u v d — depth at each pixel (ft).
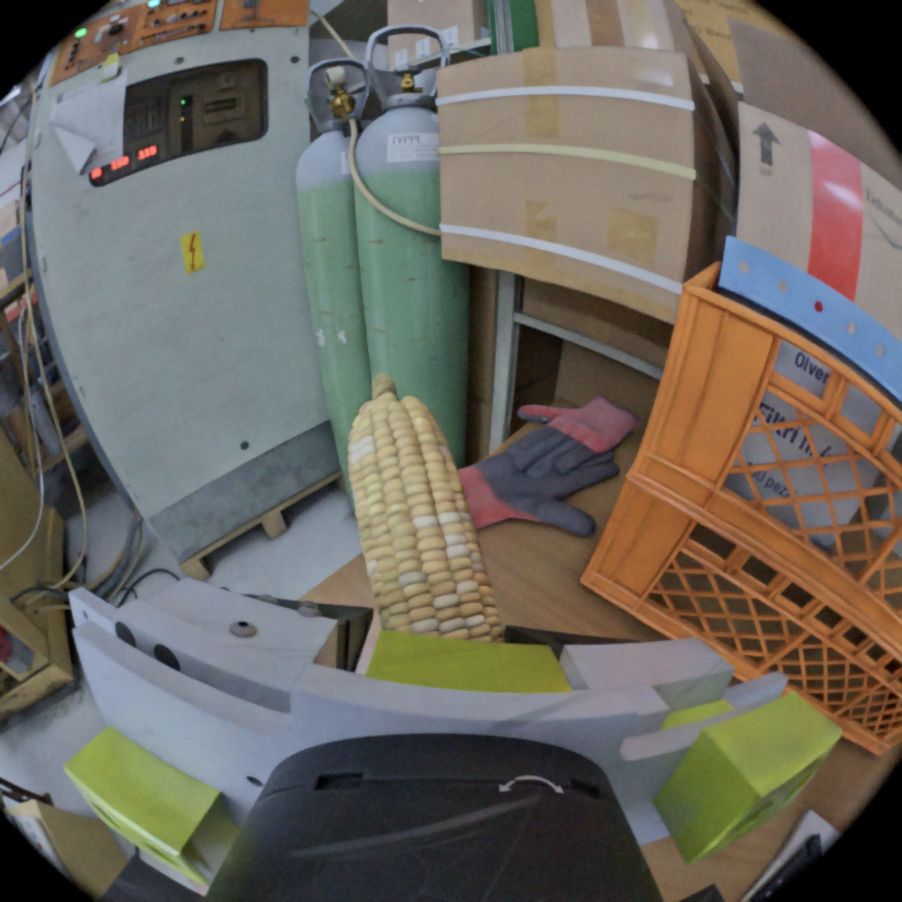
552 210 1.229
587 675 0.205
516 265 1.509
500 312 2.636
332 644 0.242
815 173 0.267
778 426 0.480
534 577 1.168
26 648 1.609
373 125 1.587
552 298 2.275
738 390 0.529
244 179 2.142
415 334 2.359
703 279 0.596
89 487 4.982
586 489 1.465
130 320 2.091
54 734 1.522
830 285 0.410
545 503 1.331
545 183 1.176
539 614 1.062
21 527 2.571
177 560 3.409
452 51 1.472
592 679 0.200
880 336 0.269
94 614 0.192
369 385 3.271
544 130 1.016
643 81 0.599
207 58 1.108
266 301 2.917
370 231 1.992
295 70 1.689
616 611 1.037
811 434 0.467
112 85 0.690
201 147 1.833
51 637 2.184
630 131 0.790
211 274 2.428
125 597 3.377
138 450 2.607
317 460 4.302
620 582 0.989
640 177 0.887
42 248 1.159
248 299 2.786
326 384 3.367
